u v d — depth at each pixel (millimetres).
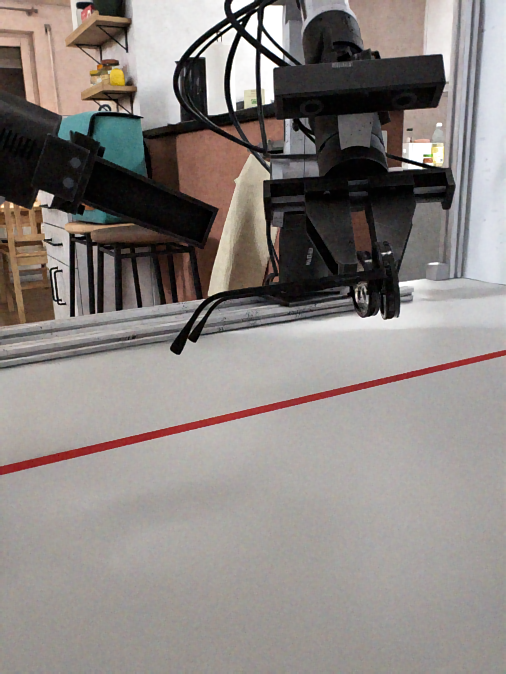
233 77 2117
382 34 4466
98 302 1998
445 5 3514
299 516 342
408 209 443
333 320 780
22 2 4894
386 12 4396
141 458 418
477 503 350
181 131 2076
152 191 325
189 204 333
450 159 1000
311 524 334
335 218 444
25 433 464
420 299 888
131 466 407
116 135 1997
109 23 2304
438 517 337
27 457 424
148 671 239
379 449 421
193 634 257
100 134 1965
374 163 461
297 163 782
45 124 317
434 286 980
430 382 548
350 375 572
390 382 550
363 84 424
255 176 1641
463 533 322
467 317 776
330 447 426
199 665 241
